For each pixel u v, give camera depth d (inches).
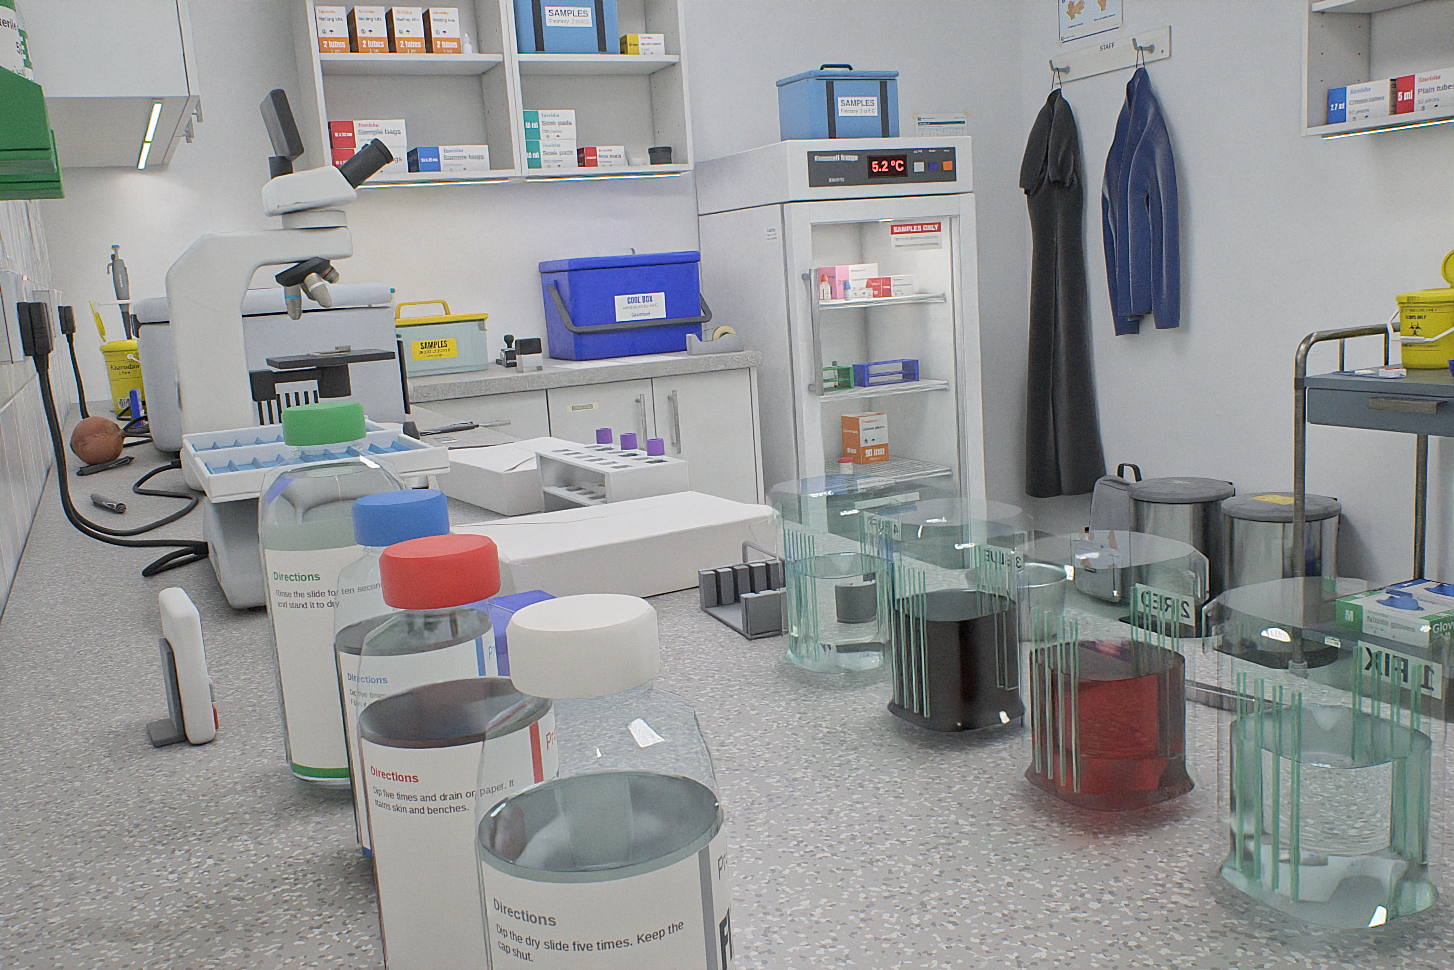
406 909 15.73
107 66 86.89
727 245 150.33
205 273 62.01
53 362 104.51
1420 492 126.32
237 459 41.69
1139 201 152.62
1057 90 166.40
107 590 42.39
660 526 36.76
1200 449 155.43
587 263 139.89
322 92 127.57
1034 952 16.82
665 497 41.30
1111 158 156.04
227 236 62.25
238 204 135.47
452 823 15.38
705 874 12.16
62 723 28.98
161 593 28.17
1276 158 139.95
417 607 15.48
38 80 85.28
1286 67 137.26
